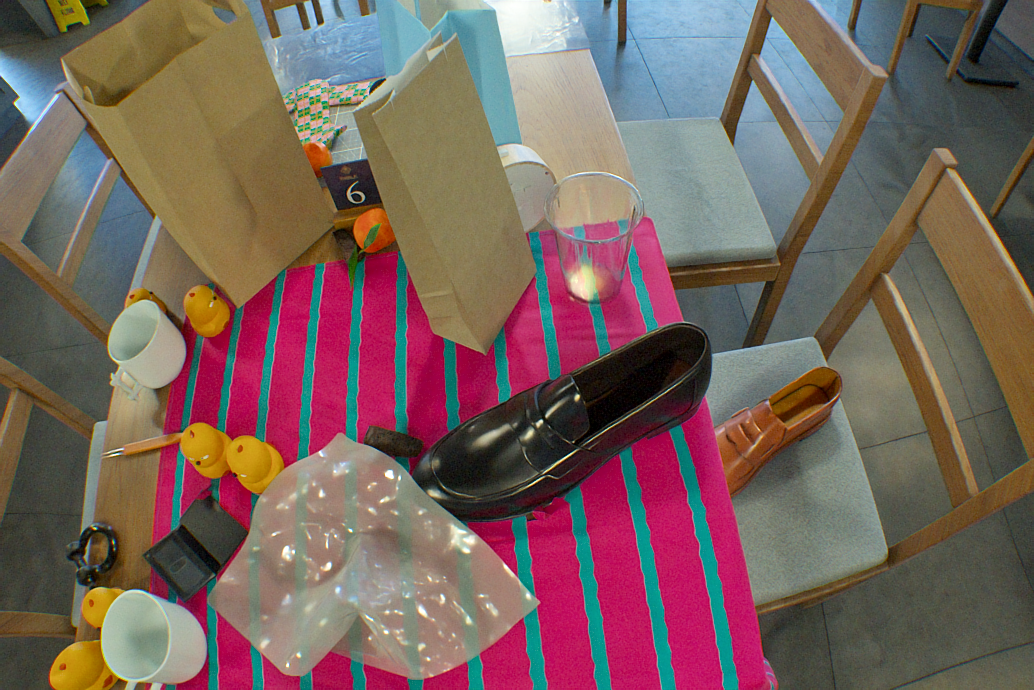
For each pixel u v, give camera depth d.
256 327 0.669
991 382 1.341
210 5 0.572
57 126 0.907
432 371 0.623
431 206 0.487
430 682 0.449
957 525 0.597
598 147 0.802
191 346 0.660
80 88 0.556
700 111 2.001
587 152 0.797
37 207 0.847
